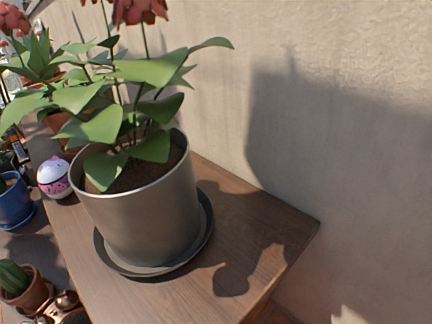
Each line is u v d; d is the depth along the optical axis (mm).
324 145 311
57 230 393
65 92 207
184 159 283
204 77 431
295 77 297
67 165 450
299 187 382
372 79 226
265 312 631
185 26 402
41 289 475
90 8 675
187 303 281
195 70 441
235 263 325
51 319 368
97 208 251
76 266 331
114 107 203
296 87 303
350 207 320
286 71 303
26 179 905
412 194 242
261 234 363
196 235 361
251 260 327
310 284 479
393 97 217
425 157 216
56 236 381
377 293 344
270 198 425
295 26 262
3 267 406
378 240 304
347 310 422
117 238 284
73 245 365
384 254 305
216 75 406
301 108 313
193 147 580
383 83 219
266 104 356
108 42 231
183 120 557
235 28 328
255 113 381
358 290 375
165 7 168
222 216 401
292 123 336
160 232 289
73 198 464
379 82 222
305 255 448
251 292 287
